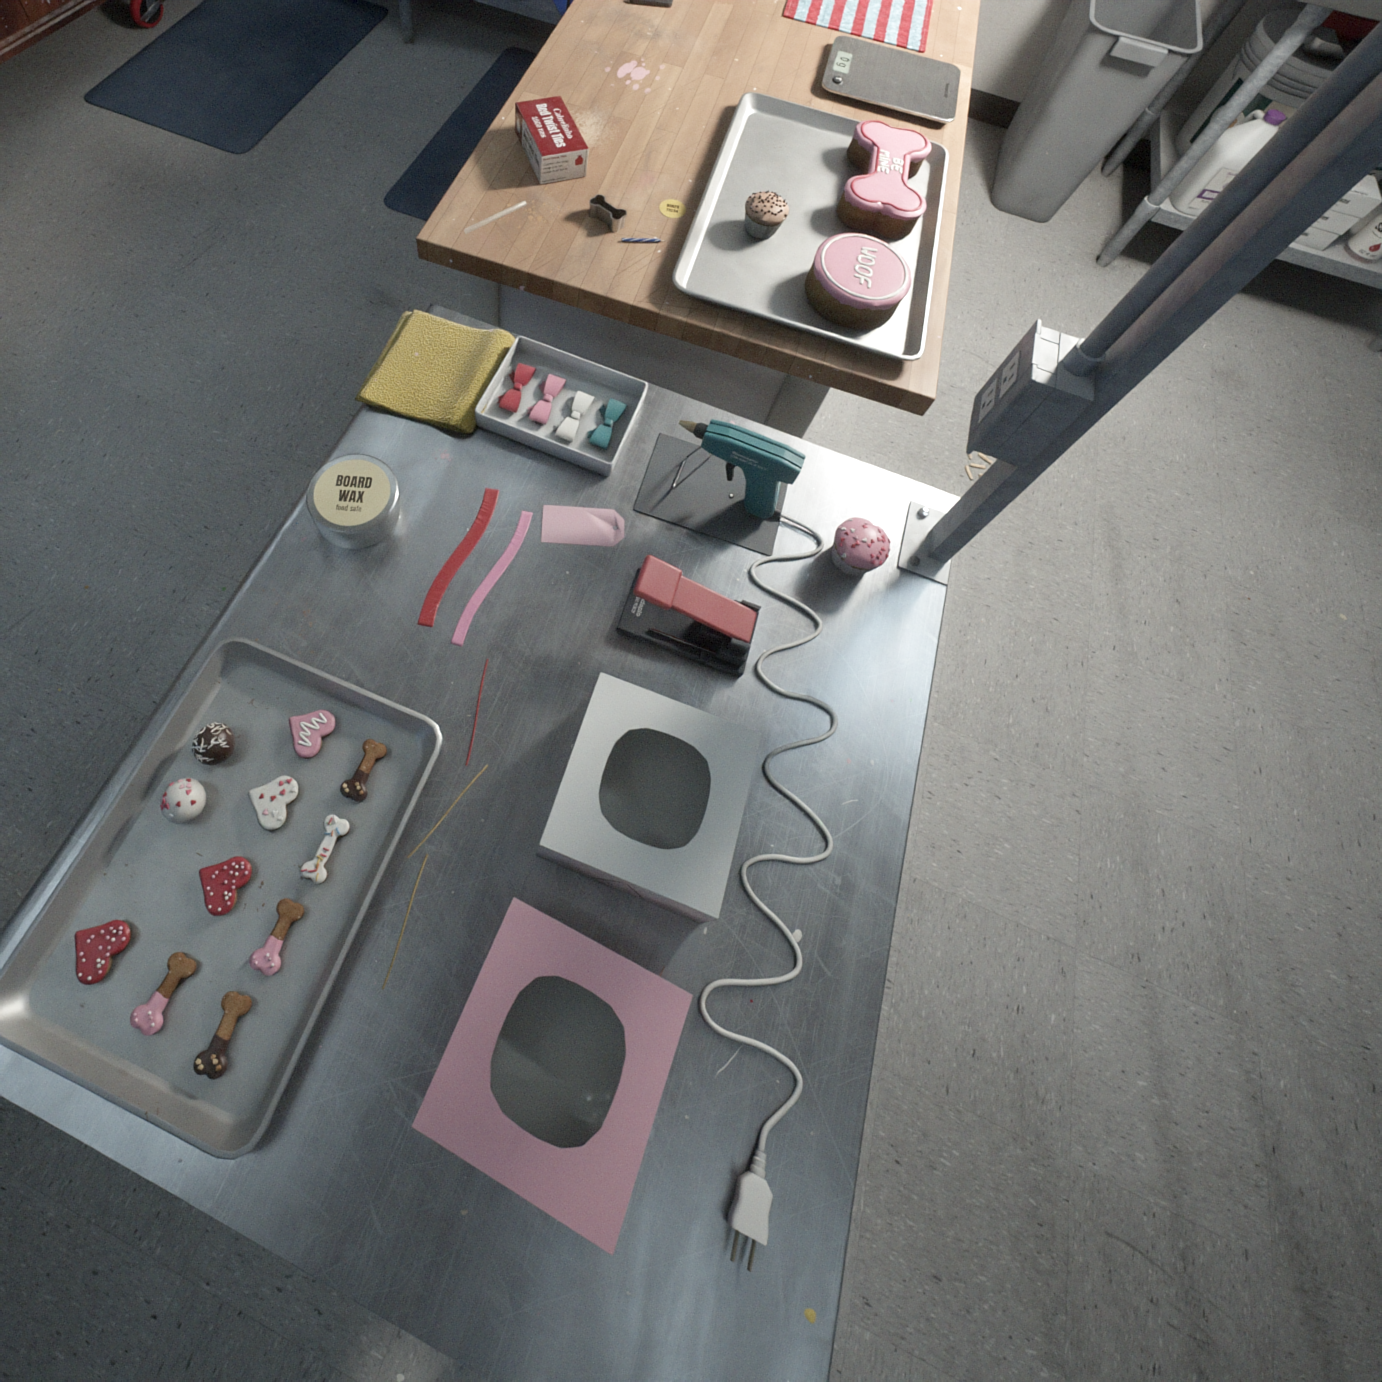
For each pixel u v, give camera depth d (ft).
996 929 4.996
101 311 7.089
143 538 5.980
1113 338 2.096
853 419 7.053
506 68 9.334
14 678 5.376
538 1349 1.878
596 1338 1.894
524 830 2.461
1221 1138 4.532
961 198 8.776
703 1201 2.032
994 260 8.283
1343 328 8.112
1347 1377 4.012
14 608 5.627
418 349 3.389
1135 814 5.427
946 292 3.752
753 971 2.303
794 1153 2.095
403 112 8.863
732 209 3.941
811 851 2.485
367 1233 1.958
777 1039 2.221
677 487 3.150
